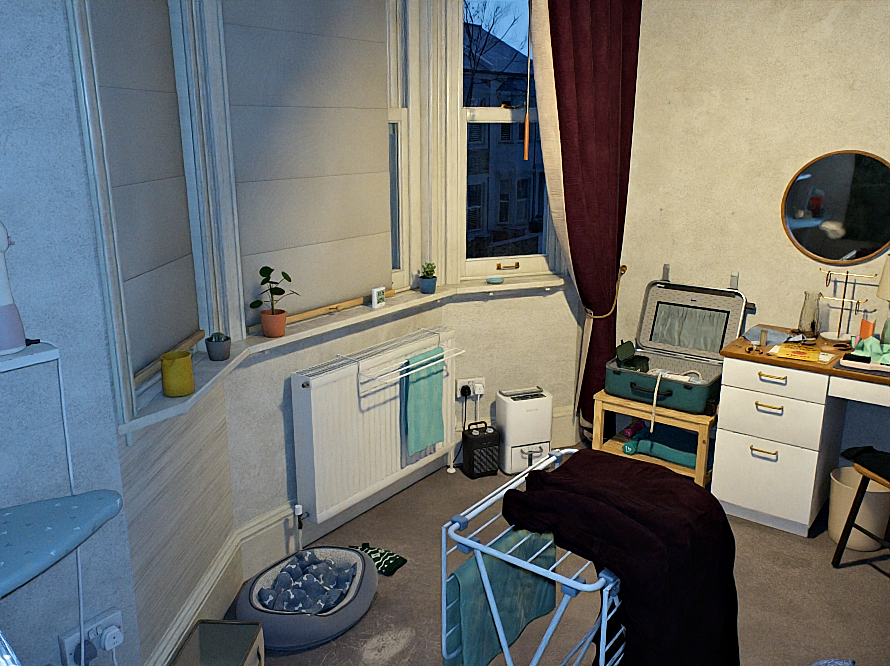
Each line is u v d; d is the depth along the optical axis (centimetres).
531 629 261.1
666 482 192.6
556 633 259.1
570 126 316.7
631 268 394.4
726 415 323.6
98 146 180.2
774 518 325.7
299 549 299.8
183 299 238.6
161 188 222.3
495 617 172.2
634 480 194.1
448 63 334.3
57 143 171.1
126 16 201.4
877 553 308.4
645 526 171.3
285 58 270.8
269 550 295.9
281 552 301.3
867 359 290.3
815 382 299.6
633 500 181.6
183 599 238.2
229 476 276.2
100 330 186.0
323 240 298.9
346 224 307.6
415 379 323.7
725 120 352.0
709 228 366.4
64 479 184.9
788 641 256.3
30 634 184.7
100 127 180.8
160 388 220.8
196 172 240.5
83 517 162.0
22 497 177.6
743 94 345.1
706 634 179.3
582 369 385.8
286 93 273.5
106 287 185.2
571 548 165.2
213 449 260.0
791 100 334.1
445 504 345.2
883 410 338.3
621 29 337.3
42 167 169.4
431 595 279.5
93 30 185.5
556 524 173.4
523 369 388.6
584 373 391.1
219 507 267.0
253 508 288.7
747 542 315.4
